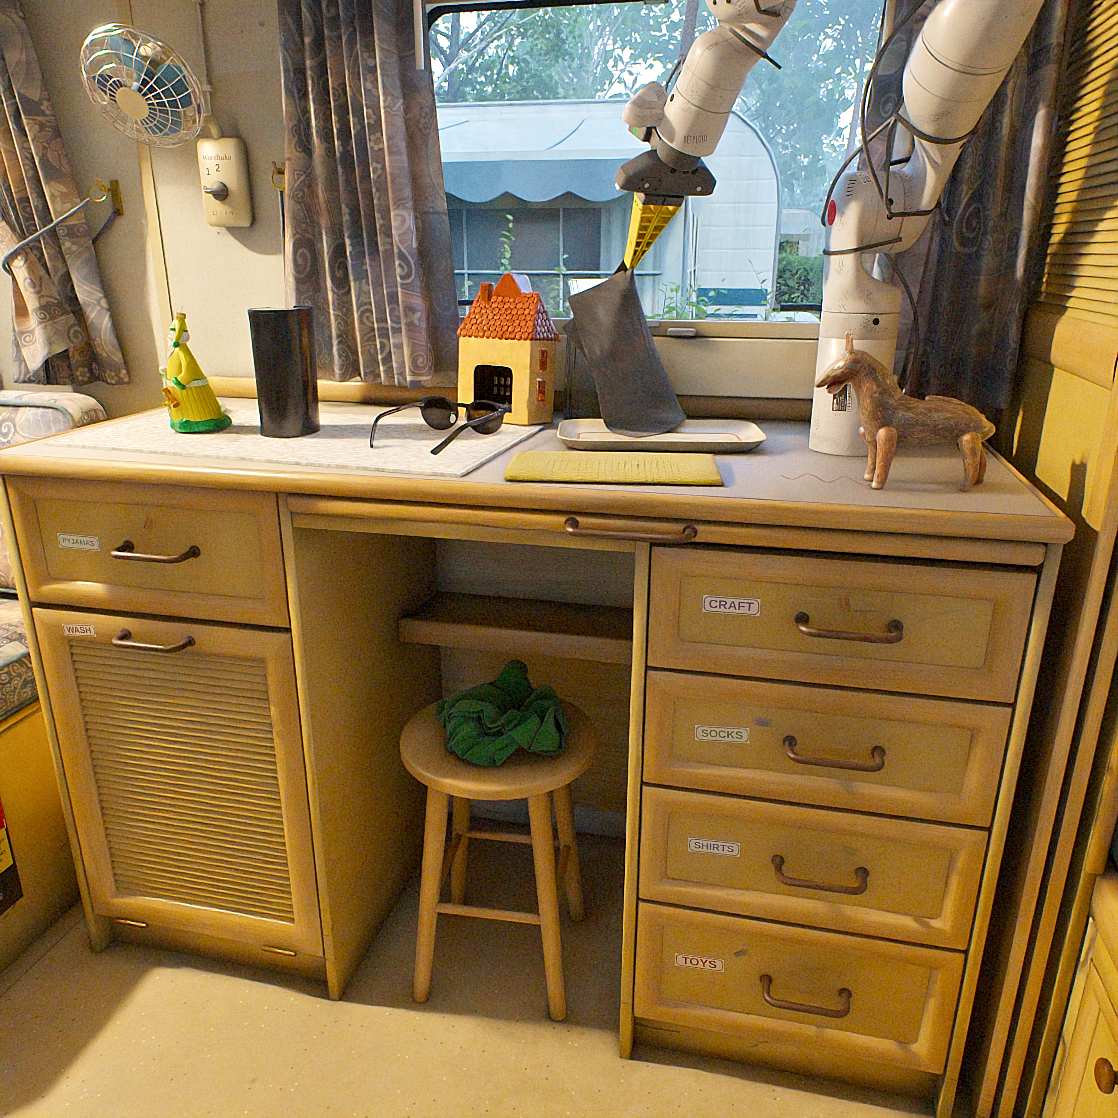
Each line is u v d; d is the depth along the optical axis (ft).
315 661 3.807
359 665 4.244
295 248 4.458
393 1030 4.148
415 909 4.909
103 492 3.679
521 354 4.125
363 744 4.359
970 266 3.916
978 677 3.081
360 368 4.715
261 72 4.540
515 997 4.331
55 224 4.824
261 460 3.555
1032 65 3.576
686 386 4.448
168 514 3.672
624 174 3.467
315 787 3.918
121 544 3.776
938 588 3.012
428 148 4.314
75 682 4.077
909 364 4.037
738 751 3.409
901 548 2.953
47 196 4.779
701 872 3.622
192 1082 3.888
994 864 3.284
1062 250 3.502
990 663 3.062
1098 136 3.206
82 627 3.933
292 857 4.080
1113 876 3.176
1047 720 3.169
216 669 3.886
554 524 3.213
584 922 4.814
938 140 2.996
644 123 3.360
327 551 3.837
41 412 4.832
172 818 4.226
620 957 4.576
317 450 3.698
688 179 3.555
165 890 4.387
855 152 3.213
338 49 4.136
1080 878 3.228
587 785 5.412
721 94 3.200
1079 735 3.078
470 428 4.156
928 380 4.068
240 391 5.079
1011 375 3.878
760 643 3.250
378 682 4.480
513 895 5.016
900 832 3.329
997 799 3.211
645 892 3.685
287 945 4.265
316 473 3.372
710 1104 3.788
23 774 4.510
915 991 3.565
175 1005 4.285
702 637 3.295
